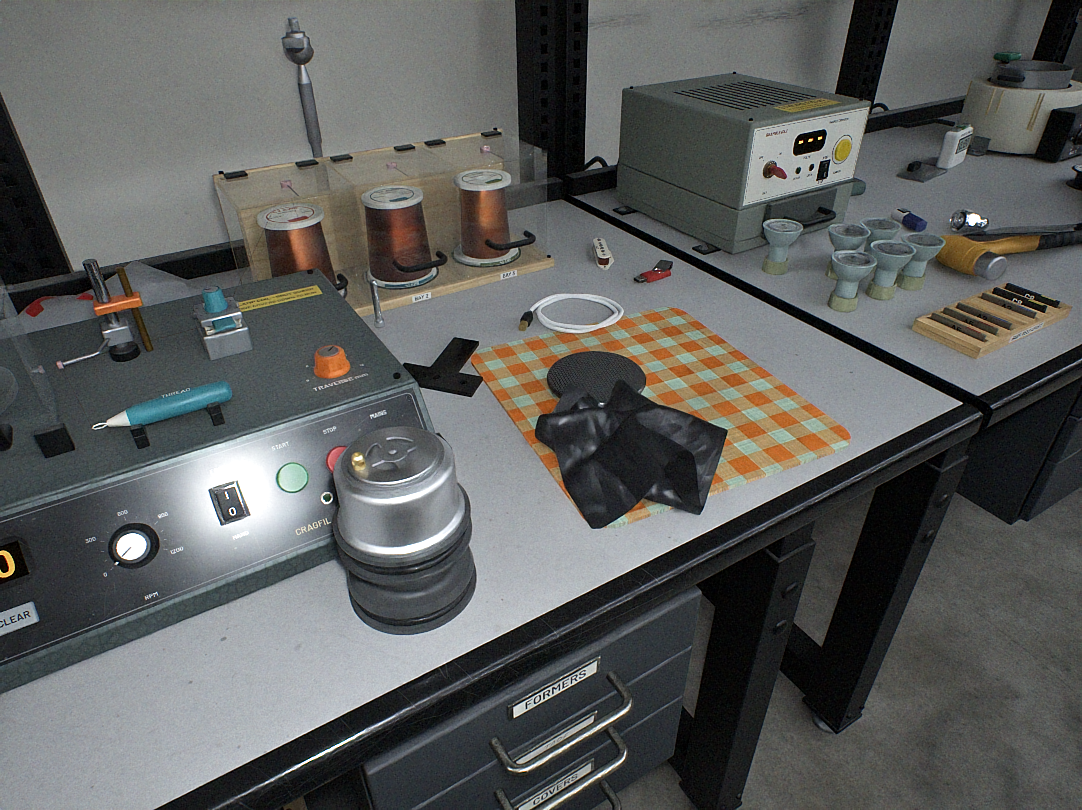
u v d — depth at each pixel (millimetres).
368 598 470
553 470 606
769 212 965
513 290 908
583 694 582
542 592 502
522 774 521
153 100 968
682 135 994
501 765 527
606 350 772
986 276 888
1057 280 912
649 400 628
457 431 661
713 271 962
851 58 1466
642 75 1354
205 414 523
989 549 1578
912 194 1194
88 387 556
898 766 1181
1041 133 1327
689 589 607
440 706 442
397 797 512
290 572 509
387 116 1142
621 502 552
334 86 1079
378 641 470
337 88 1083
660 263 949
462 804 566
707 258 984
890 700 1280
